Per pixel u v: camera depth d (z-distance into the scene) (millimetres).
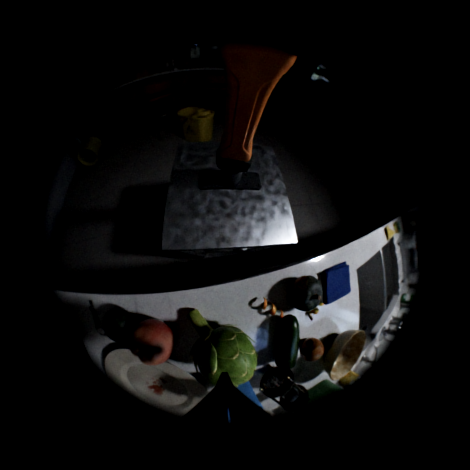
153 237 1053
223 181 336
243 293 207
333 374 125
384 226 353
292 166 1561
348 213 1539
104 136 1320
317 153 1827
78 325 111
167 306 181
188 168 357
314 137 2035
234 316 194
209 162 374
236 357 101
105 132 1354
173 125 1512
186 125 1163
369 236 304
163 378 125
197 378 143
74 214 909
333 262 250
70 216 885
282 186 389
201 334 146
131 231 1028
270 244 329
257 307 203
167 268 1005
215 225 321
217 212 331
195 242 303
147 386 106
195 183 346
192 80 1006
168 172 1254
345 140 2506
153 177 1213
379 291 341
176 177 343
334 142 2247
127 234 1013
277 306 208
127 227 1030
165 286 367
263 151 426
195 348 121
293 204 1372
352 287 241
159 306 178
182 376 127
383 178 2776
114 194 1088
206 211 328
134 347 98
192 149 382
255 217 343
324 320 209
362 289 453
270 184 383
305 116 2426
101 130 1366
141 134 1393
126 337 118
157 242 1048
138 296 175
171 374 126
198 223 316
